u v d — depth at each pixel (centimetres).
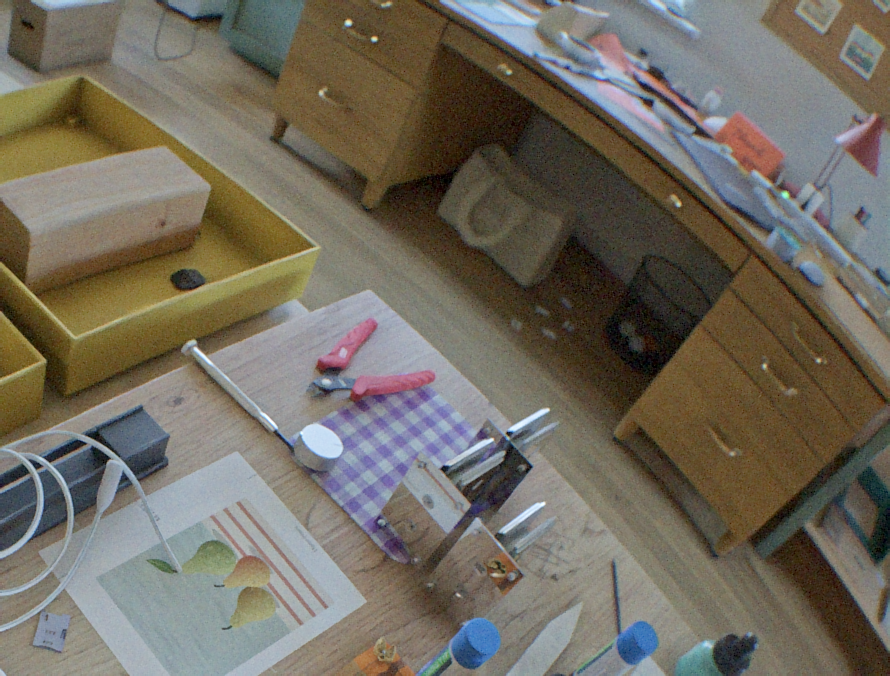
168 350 78.7
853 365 127.9
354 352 74.0
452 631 62.2
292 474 65.9
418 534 61.7
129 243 79.9
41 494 56.2
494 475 62.8
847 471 158.2
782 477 157.6
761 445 158.8
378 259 211.2
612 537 70.6
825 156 153.3
